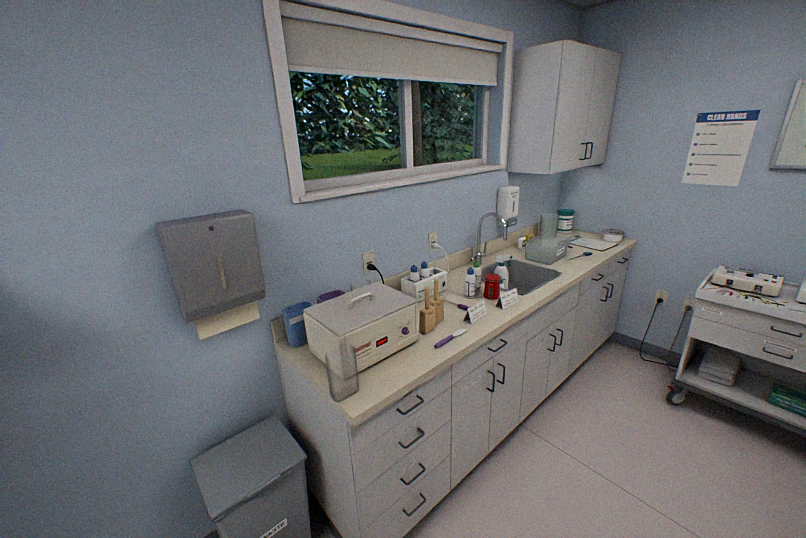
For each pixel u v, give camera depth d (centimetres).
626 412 227.9
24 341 104.1
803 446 200.7
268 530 137.5
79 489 122.2
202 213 126.3
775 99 199.2
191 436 143.1
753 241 220.7
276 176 140.4
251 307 142.3
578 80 214.0
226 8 116.7
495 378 175.7
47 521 118.5
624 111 252.8
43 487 115.5
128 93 105.9
